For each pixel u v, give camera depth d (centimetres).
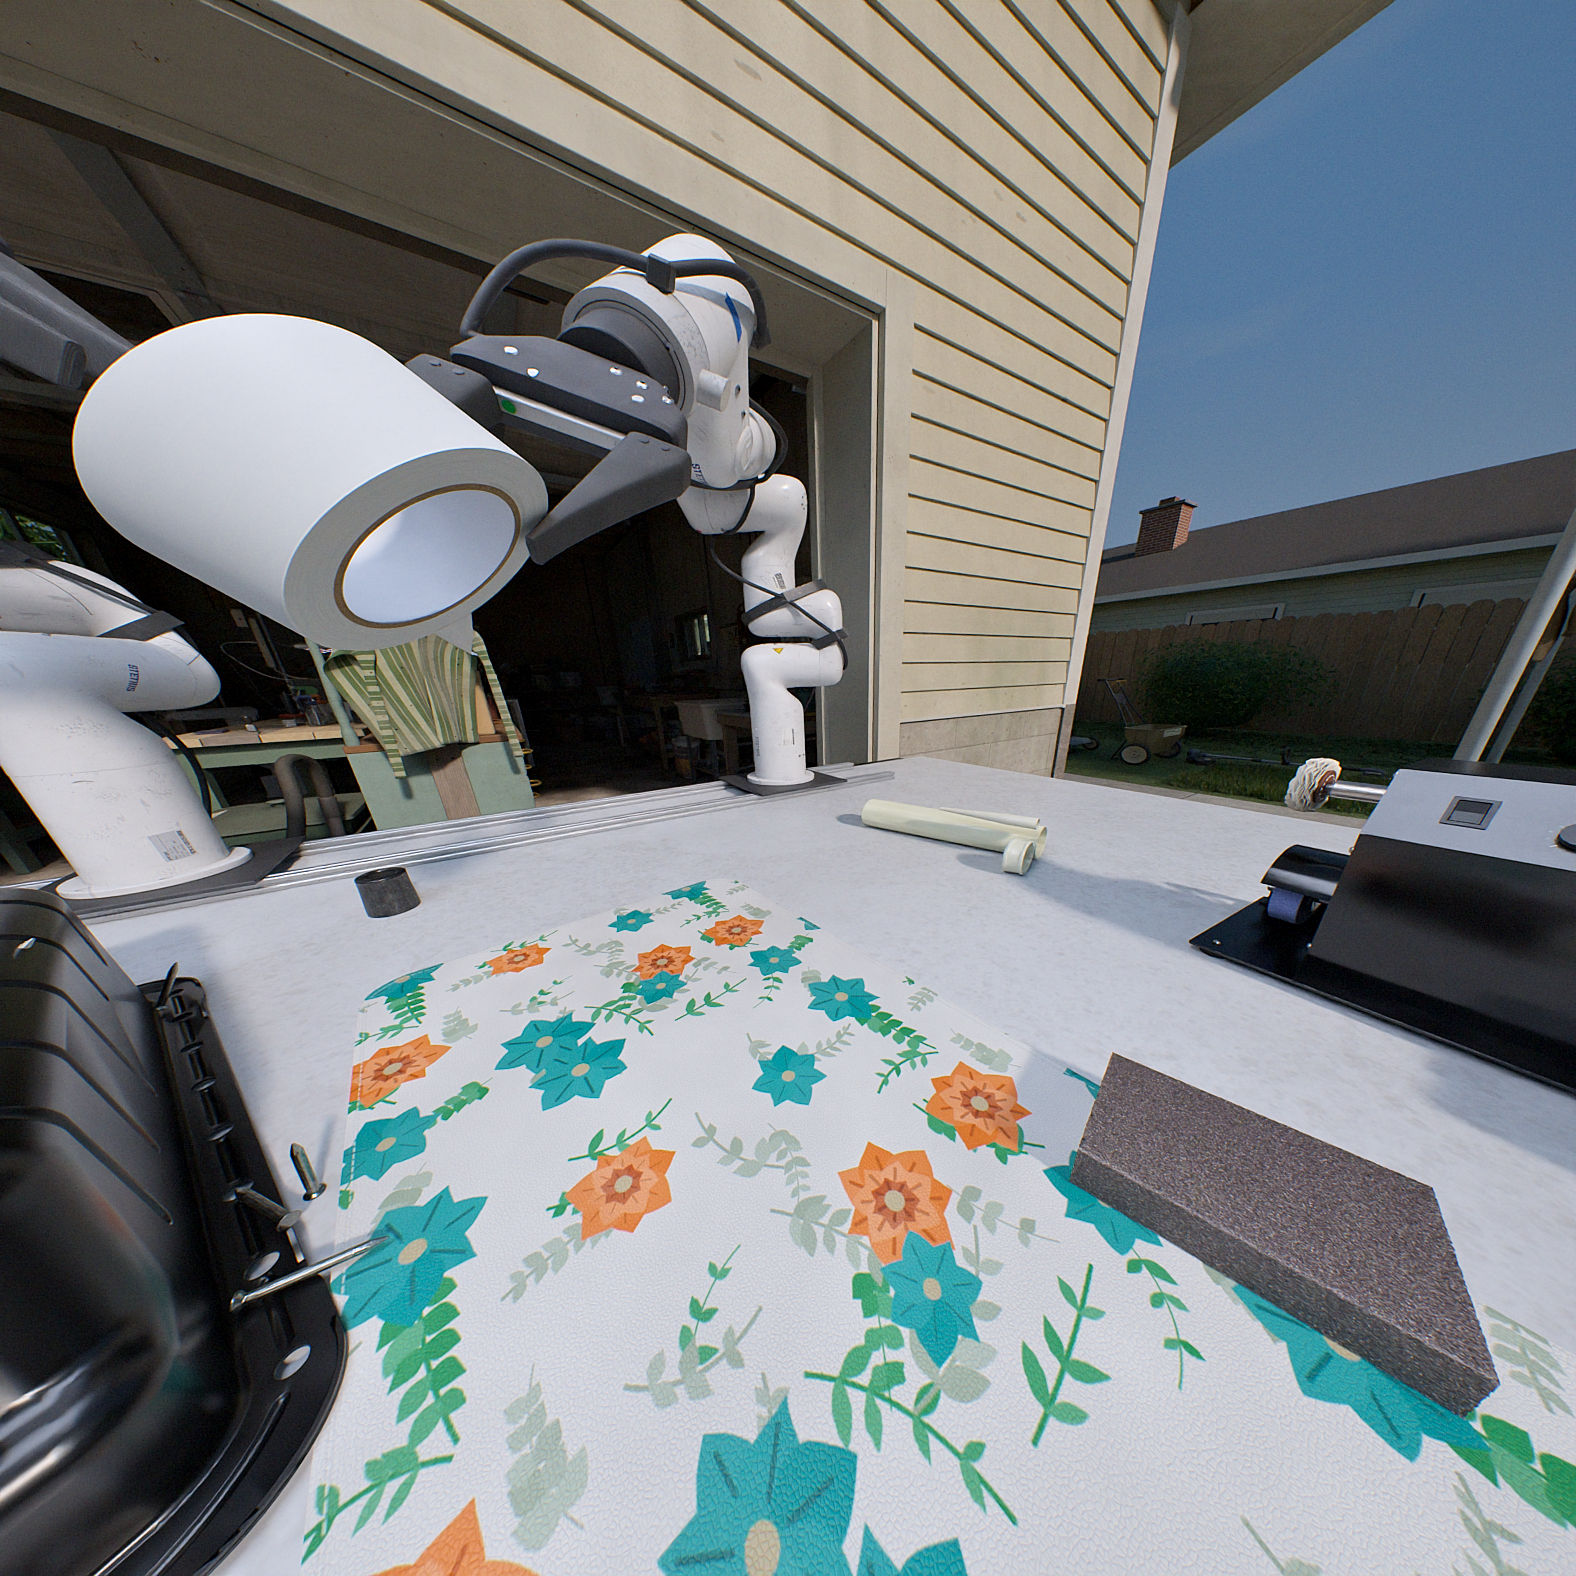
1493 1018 25.9
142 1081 22.7
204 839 50.5
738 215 88.4
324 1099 24.9
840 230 101.0
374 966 36.5
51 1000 19.4
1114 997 31.1
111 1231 13.8
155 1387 12.2
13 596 41.7
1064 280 137.2
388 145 71.8
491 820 70.9
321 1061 27.4
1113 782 353.6
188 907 47.2
